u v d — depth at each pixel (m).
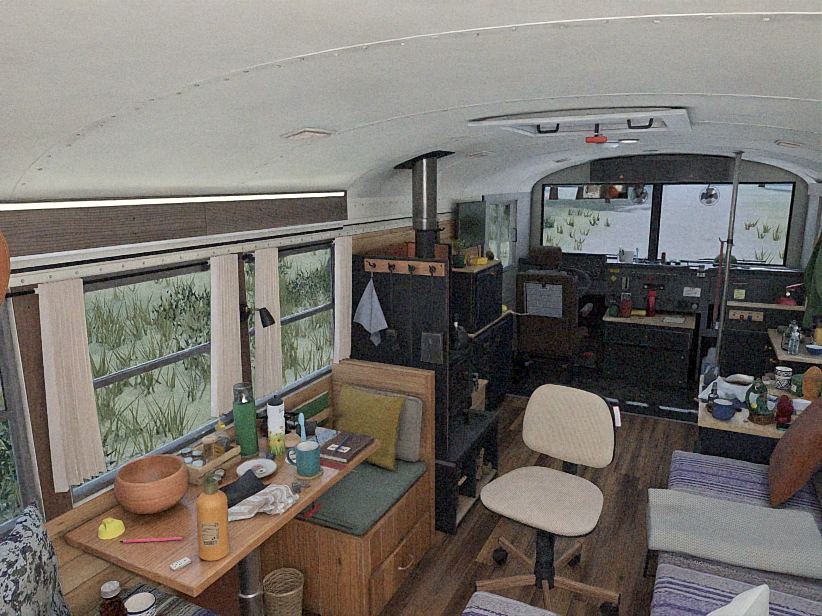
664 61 1.055
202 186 1.978
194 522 1.737
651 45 0.932
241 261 2.245
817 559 1.853
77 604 1.747
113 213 1.706
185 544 1.631
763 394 2.737
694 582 1.876
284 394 2.588
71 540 1.668
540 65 1.138
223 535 1.561
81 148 1.412
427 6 0.752
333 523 2.244
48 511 1.640
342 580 2.286
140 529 1.704
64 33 0.797
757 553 1.915
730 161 5.047
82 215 1.622
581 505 2.218
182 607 1.720
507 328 4.491
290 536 2.369
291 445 2.216
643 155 5.286
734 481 2.492
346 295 2.839
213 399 2.150
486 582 2.399
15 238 1.469
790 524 2.042
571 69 1.175
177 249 1.963
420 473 2.634
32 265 1.539
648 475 3.480
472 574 2.618
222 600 2.218
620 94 1.502
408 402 2.656
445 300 2.686
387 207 3.240
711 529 2.064
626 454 3.750
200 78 1.102
